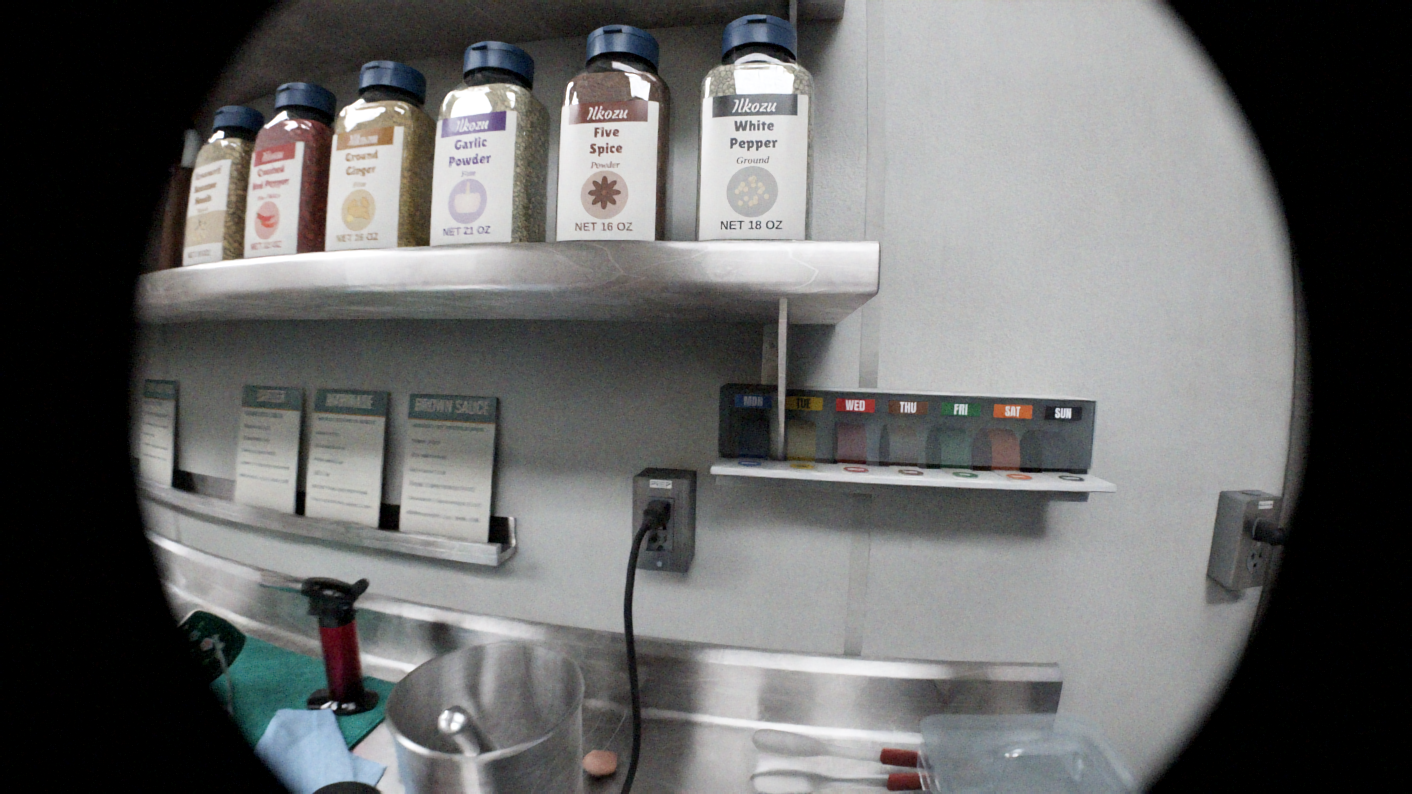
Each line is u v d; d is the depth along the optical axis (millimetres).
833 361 618
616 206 407
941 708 592
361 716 575
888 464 548
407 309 526
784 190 388
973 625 612
